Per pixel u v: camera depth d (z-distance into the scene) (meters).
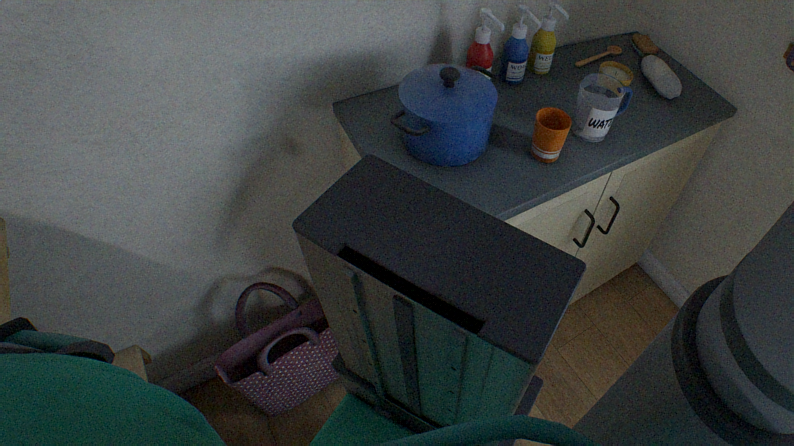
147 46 0.652
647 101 1.223
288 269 1.239
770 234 0.096
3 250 0.648
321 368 1.286
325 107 0.969
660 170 1.312
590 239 1.340
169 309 1.035
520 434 0.108
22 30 0.557
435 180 0.874
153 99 0.709
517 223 0.973
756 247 0.102
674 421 0.118
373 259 0.332
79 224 0.763
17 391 0.073
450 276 0.337
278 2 0.744
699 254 1.738
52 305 0.834
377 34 0.929
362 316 0.377
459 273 0.340
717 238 1.641
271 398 1.184
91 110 0.660
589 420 0.183
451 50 1.095
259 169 0.957
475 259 0.351
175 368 1.187
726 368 0.102
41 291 0.802
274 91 0.858
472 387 0.391
